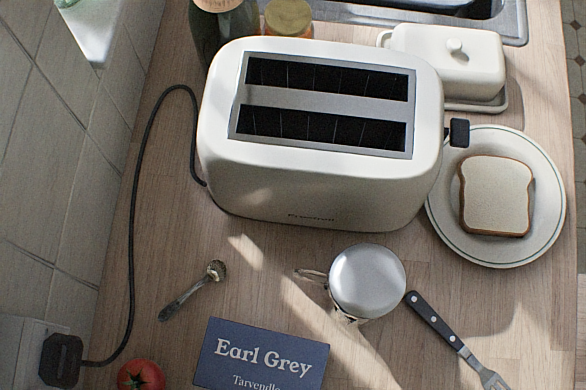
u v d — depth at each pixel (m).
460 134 0.613
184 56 0.827
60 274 0.586
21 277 0.496
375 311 0.592
